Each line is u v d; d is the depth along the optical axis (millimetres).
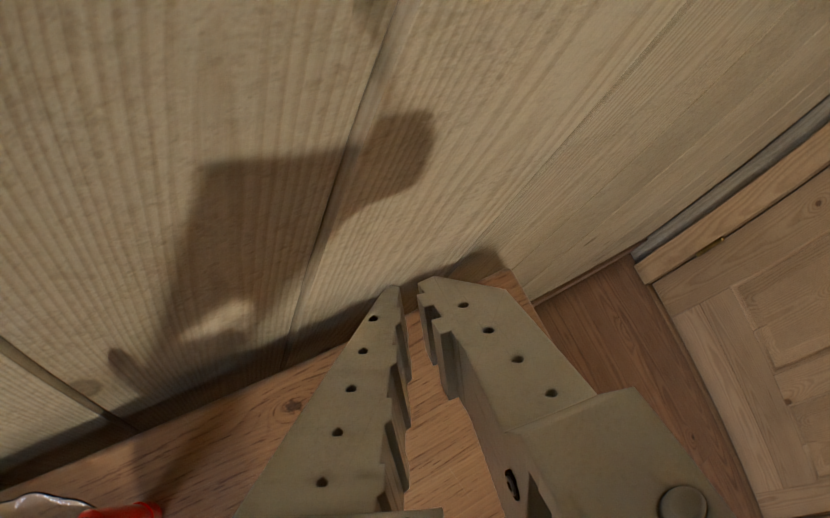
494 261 475
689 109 334
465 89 165
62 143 89
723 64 273
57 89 77
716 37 224
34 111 77
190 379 310
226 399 286
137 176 116
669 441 58
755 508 1263
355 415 84
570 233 564
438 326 101
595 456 59
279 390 297
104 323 174
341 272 275
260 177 150
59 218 109
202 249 170
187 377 302
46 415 220
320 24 105
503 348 92
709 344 1298
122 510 171
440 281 115
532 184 308
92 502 234
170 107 102
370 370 93
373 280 323
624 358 1306
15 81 68
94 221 120
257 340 310
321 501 70
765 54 298
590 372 1257
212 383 349
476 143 211
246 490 268
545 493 58
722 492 1248
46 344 159
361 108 151
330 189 182
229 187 145
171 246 156
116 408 279
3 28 57
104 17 70
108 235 129
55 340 161
